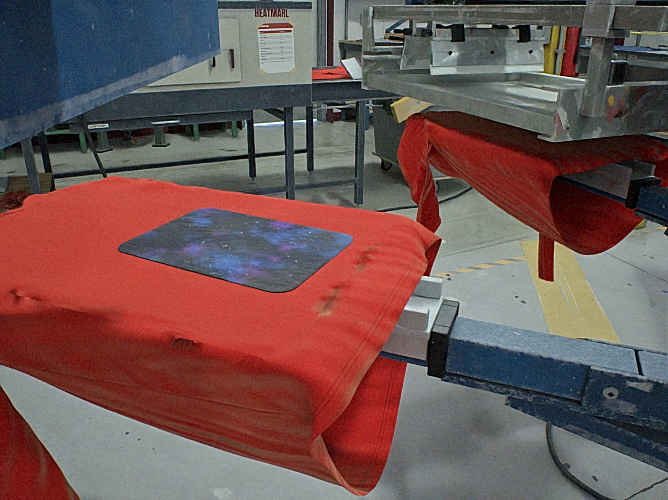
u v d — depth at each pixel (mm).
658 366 561
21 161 4622
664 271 2705
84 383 601
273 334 521
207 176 4202
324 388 470
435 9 1353
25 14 158
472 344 608
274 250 701
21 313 574
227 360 496
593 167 1181
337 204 3612
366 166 4497
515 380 605
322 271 649
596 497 1415
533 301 2418
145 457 1553
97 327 543
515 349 593
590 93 974
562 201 1519
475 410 1752
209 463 1537
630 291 2507
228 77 2795
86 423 1678
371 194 3813
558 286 2513
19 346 589
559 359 577
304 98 3021
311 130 4066
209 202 879
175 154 4842
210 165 4500
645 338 2140
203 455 1565
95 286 609
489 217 3406
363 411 823
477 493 1444
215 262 666
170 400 581
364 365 525
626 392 555
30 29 161
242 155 3929
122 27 238
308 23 2875
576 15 968
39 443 708
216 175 4229
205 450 1583
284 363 476
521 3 1396
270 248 707
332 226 784
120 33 235
